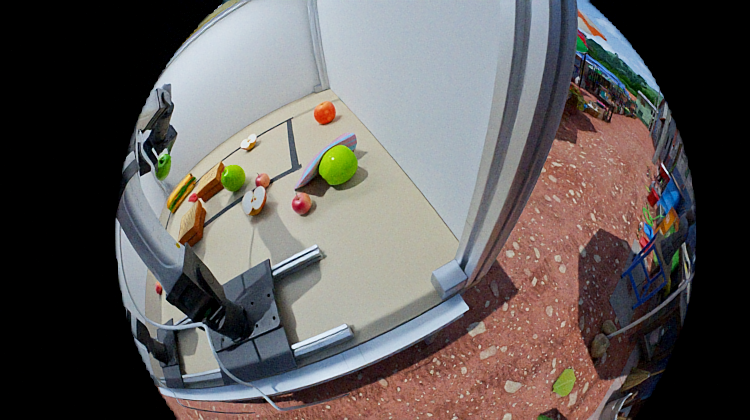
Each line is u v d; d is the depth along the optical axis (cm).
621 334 87.1
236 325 23.1
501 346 105.1
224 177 42.5
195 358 22.1
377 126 50.8
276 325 26.4
